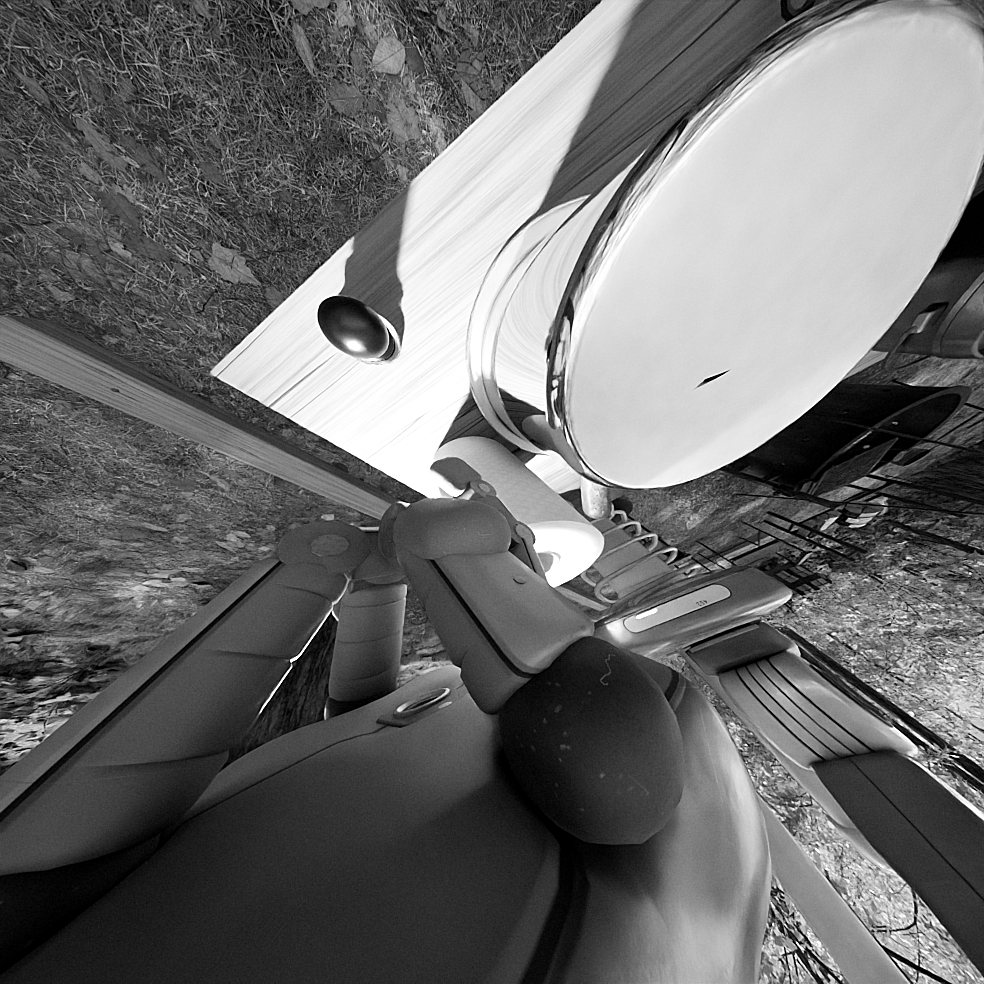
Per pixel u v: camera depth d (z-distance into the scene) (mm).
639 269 105
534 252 170
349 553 55
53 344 551
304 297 191
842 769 239
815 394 194
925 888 174
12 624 1150
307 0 411
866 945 233
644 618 343
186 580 1234
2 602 1057
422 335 227
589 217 106
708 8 149
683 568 522
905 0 74
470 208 181
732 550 3197
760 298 128
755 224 104
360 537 59
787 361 163
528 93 154
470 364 254
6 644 1216
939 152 103
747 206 99
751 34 160
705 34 155
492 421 307
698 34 155
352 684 65
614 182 99
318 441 923
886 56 81
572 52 148
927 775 211
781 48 75
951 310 251
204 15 400
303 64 446
